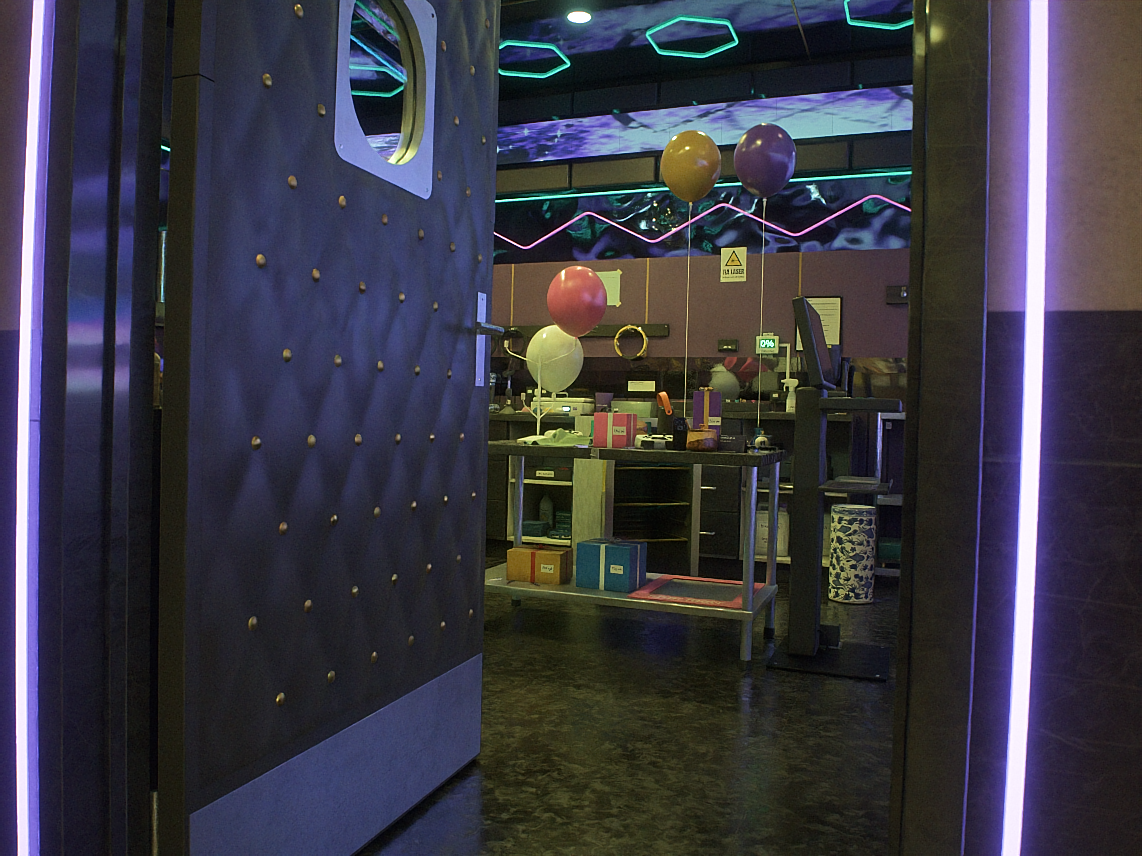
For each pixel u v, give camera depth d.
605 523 3.967
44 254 1.104
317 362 1.471
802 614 3.120
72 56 1.086
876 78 4.846
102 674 1.151
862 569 4.105
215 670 1.262
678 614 3.817
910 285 0.777
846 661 3.073
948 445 0.707
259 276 1.334
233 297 1.277
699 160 3.428
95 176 1.119
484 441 2.116
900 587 0.781
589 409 5.364
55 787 1.100
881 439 4.852
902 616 0.780
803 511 3.119
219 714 1.277
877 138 4.846
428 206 1.822
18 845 1.129
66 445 1.094
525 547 3.521
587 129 5.485
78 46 1.086
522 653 3.125
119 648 1.162
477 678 2.114
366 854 1.659
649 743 2.285
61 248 1.092
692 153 3.426
